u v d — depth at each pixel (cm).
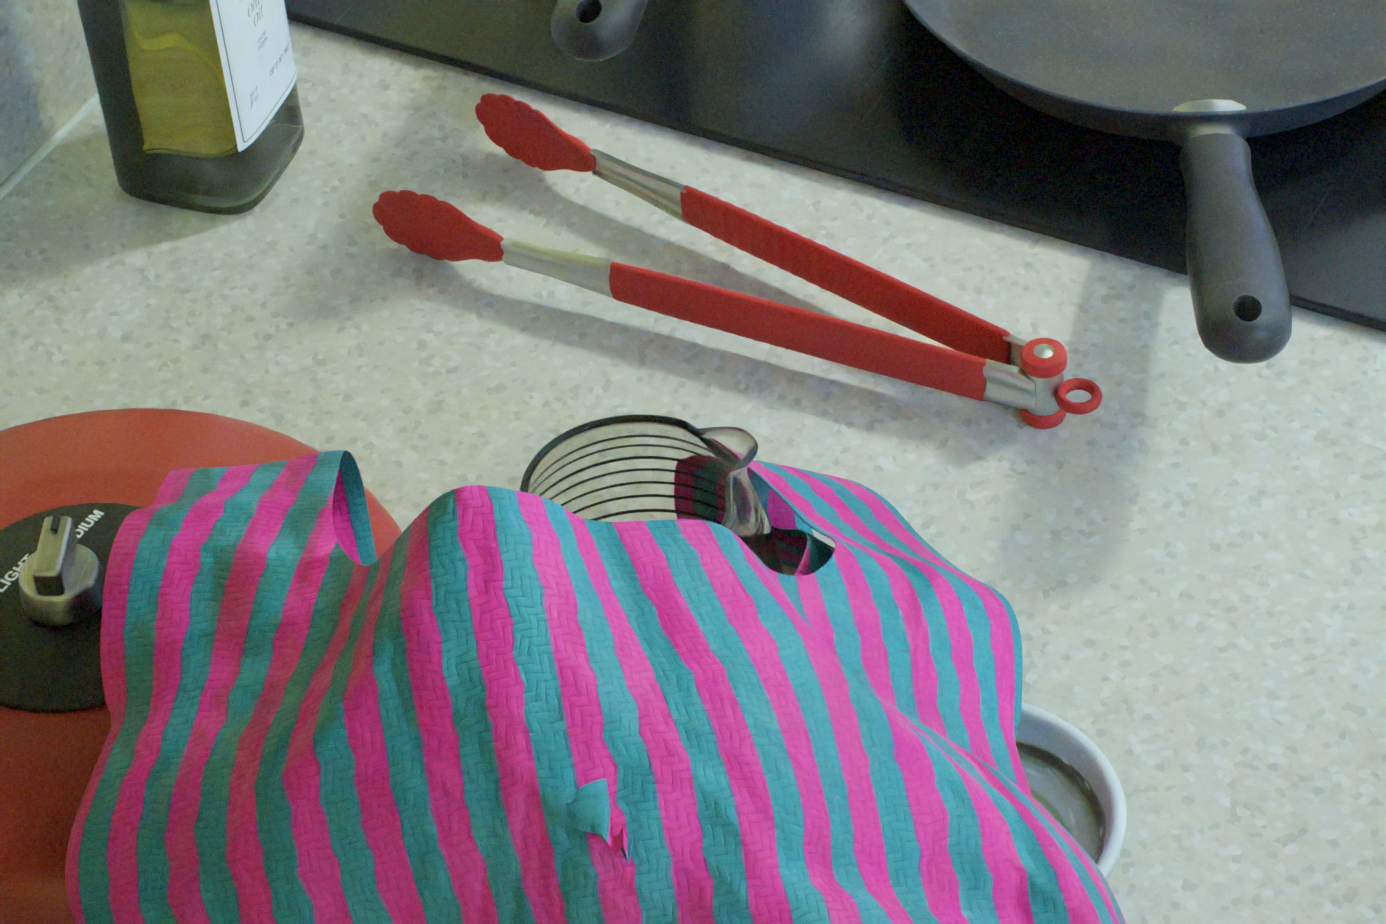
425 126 135.7
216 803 94.8
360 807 93.1
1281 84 132.3
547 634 93.2
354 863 93.1
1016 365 122.2
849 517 111.9
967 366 120.6
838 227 129.7
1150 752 110.4
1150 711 111.6
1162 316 125.0
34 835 99.9
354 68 138.6
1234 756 110.0
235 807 94.4
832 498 113.0
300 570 99.7
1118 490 118.9
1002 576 116.3
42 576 103.3
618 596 96.0
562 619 93.6
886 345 121.7
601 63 136.8
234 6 126.7
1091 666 113.2
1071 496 118.8
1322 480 118.6
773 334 123.8
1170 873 106.8
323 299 128.7
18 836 99.9
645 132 134.5
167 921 94.9
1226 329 113.4
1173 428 120.9
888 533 112.2
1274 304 113.9
